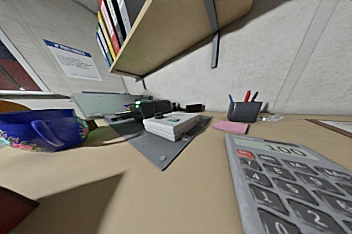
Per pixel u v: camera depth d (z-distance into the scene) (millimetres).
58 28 705
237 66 353
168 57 520
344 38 206
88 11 825
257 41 293
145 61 549
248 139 124
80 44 815
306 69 255
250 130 185
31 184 88
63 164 116
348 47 207
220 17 287
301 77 266
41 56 663
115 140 184
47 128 114
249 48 311
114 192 74
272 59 288
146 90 901
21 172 106
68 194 75
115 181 84
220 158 106
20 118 115
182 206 60
